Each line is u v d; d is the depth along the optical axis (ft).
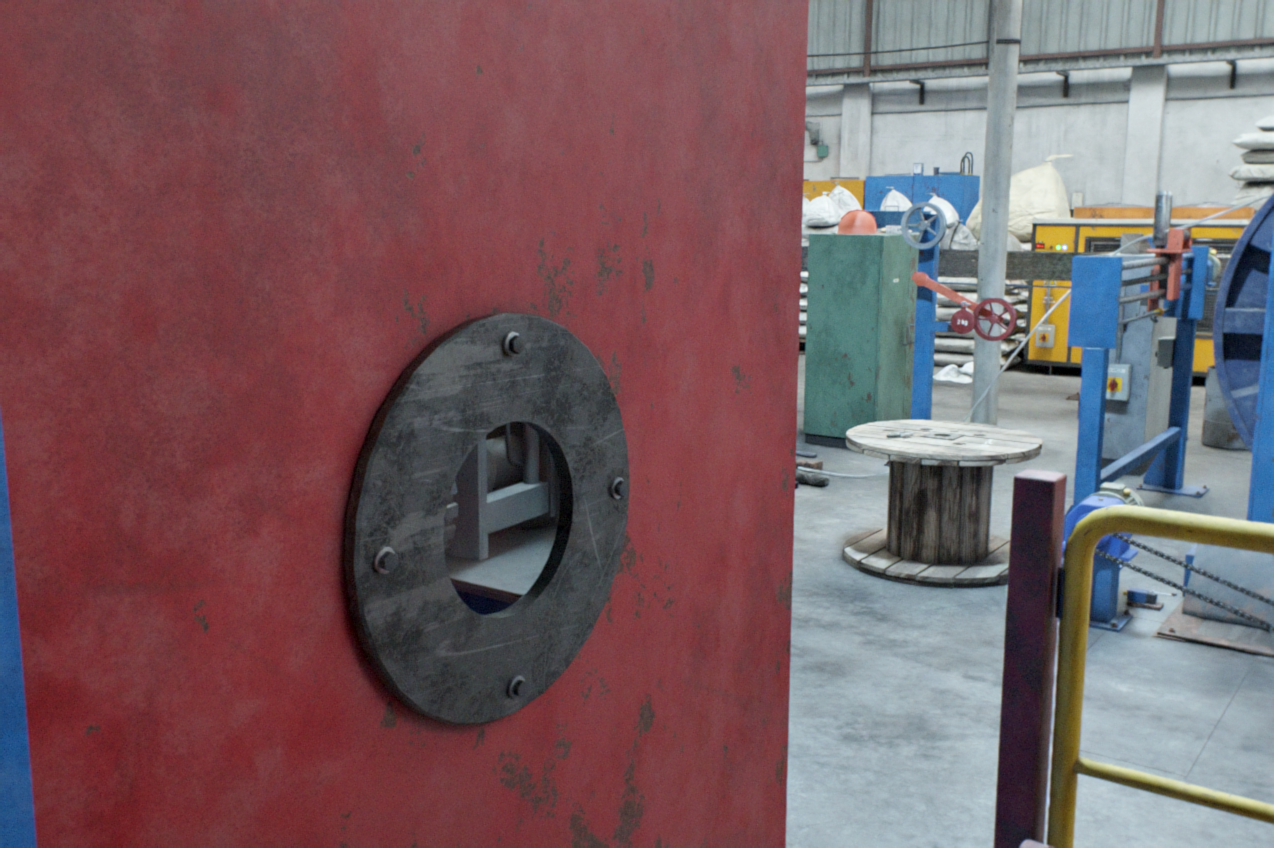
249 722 2.178
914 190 42.457
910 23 44.633
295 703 2.260
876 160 45.157
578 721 2.999
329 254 2.216
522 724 2.819
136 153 1.890
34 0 1.741
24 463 1.796
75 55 1.797
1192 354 19.992
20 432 1.786
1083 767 4.879
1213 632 13.573
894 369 23.836
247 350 2.092
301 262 2.166
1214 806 4.620
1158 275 17.923
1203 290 19.739
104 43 1.831
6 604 1.797
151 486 1.969
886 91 44.579
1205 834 9.239
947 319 35.809
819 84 44.842
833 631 13.548
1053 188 36.614
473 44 2.462
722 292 3.346
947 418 27.287
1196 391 31.462
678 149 3.099
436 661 2.501
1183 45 39.477
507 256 2.610
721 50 3.215
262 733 2.205
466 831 2.696
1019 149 42.195
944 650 12.990
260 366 2.117
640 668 3.203
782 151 3.537
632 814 3.244
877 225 36.408
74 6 1.789
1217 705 11.621
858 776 10.110
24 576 1.814
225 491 2.085
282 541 2.196
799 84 3.578
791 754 10.505
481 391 2.528
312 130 2.157
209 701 2.104
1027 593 4.855
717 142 3.246
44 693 1.859
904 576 15.242
